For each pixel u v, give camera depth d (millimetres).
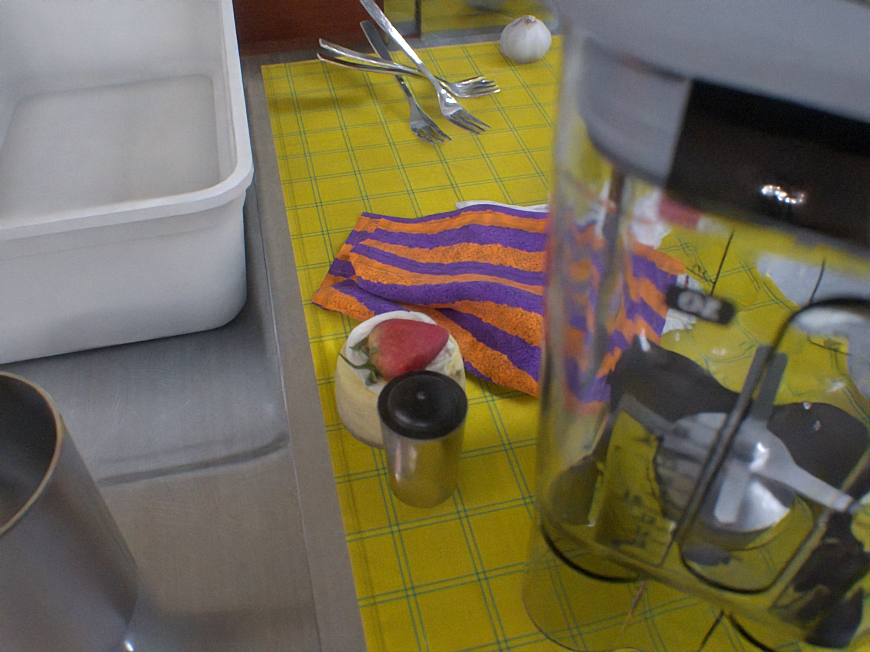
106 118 810
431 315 514
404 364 416
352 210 613
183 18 852
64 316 534
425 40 836
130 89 855
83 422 528
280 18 1040
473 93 744
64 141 778
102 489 489
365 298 521
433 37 835
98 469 500
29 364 565
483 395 479
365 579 392
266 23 1040
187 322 569
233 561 455
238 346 580
